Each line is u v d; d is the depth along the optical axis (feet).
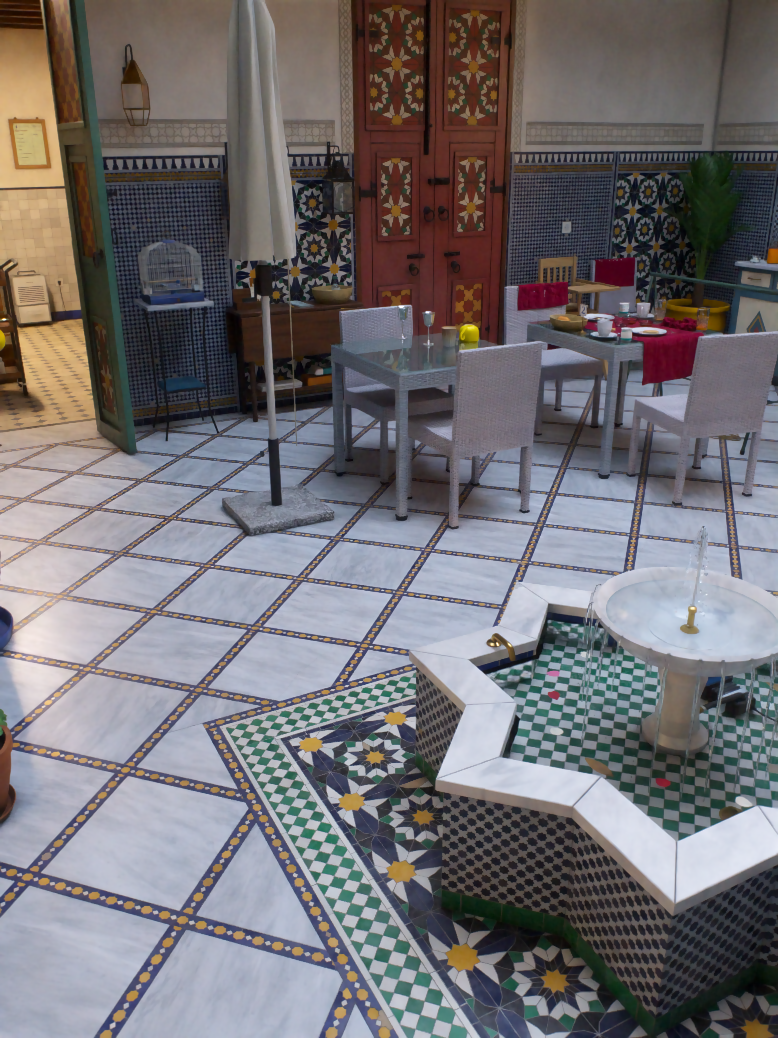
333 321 19.923
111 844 7.795
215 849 7.731
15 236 31.186
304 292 20.578
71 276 32.478
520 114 21.533
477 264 22.451
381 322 16.862
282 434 19.154
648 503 15.223
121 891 7.293
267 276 13.383
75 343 28.717
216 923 6.983
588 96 22.233
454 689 7.670
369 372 14.566
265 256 12.891
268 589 12.351
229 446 18.406
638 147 23.442
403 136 20.406
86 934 6.889
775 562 12.999
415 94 20.191
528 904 6.815
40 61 29.723
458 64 20.411
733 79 23.564
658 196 24.277
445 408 16.247
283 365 20.959
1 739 8.147
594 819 6.156
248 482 16.381
